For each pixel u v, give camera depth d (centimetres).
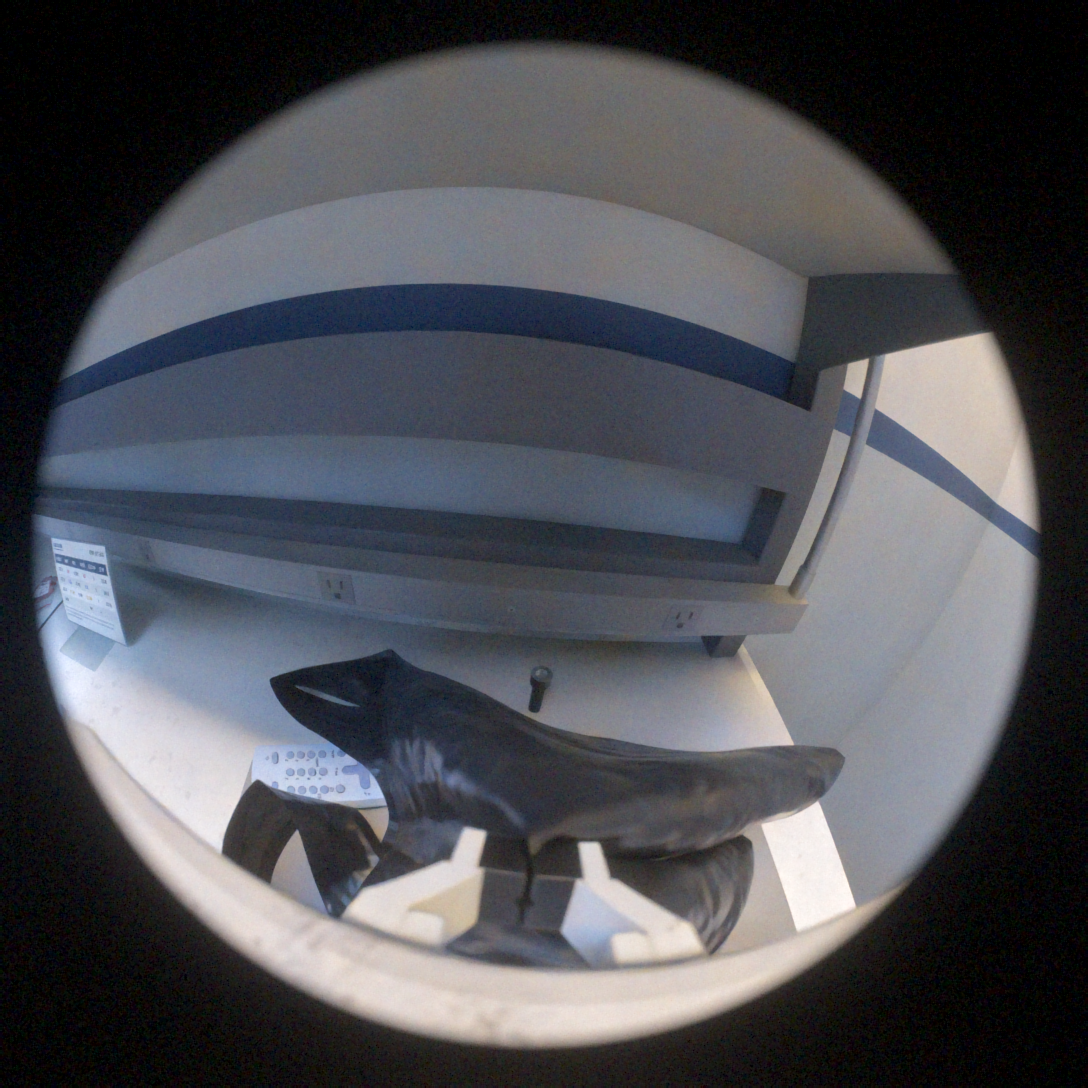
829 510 27.4
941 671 47.7
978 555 40.8
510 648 39.1
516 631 41.6
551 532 32.9
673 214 19.8
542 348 21.5
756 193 12.1
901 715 57.6
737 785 9.6
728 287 24.3
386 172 15.2
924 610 49.4
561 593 28.9
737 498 35.3
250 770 19.9
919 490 34.3
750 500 35.4
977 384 23.6
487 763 9.4
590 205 21.0
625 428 24.4
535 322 26.8
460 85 6.6
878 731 64.3
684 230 21.8
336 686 28.1
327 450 31.5
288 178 12.2
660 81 5.3
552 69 5.6
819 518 36.6
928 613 50.3
